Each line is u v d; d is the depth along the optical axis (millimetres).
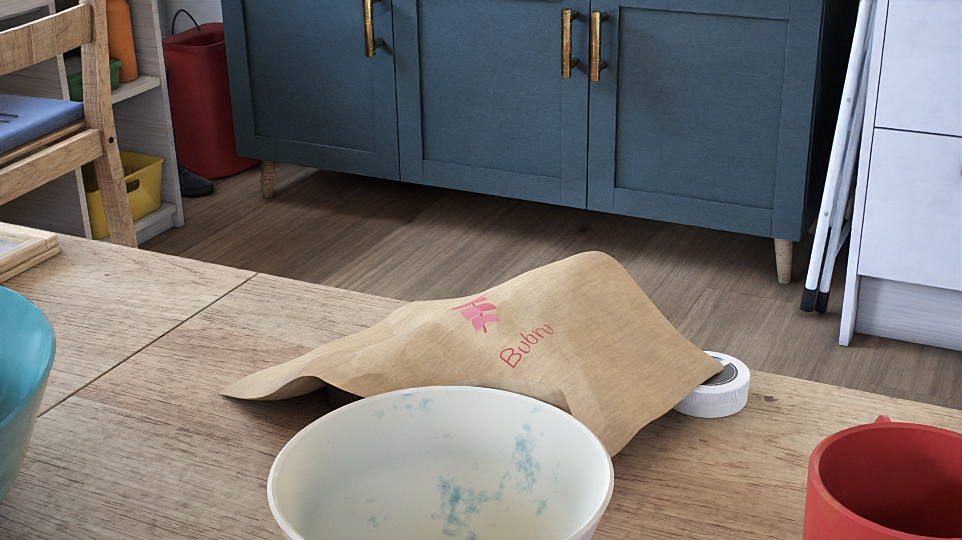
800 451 670
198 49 3152
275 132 3014
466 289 2638
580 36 2565
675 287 2629
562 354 674
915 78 2129
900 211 2228
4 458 537
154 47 2810
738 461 662
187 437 694
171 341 801
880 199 2236
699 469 656
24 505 636
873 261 2286
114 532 614
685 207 2609
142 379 756
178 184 2955
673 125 2559
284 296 861
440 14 2696
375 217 3026
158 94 2858
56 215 2712
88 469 666
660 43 2504
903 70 2133
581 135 2650
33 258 914
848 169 2364
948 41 2083
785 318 2487
